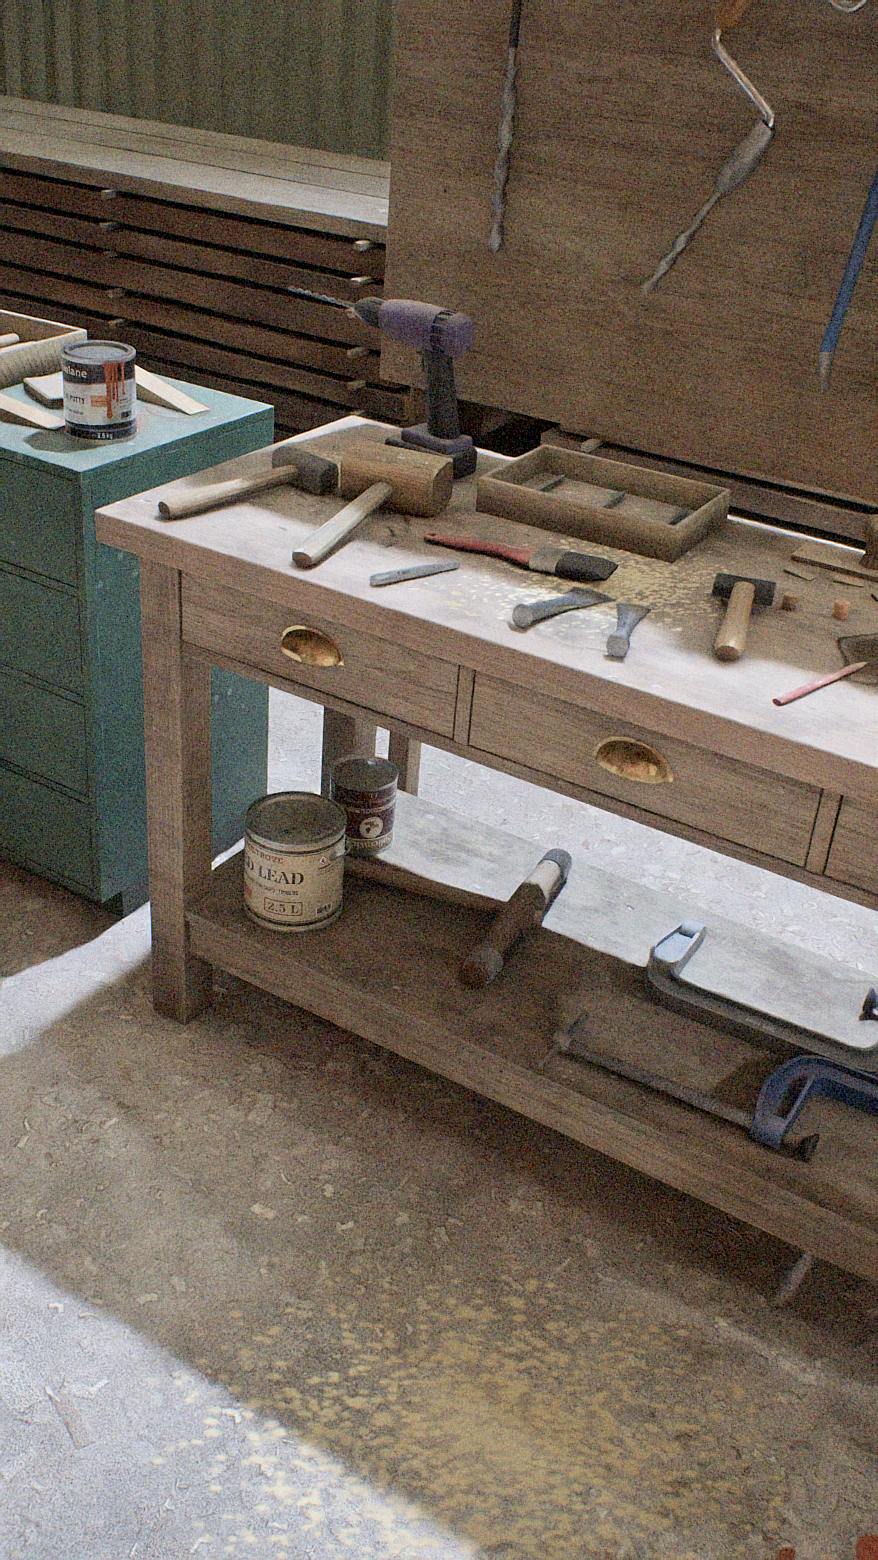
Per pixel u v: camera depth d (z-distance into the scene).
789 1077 2.055
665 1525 1.740
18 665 2.463
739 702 1.660
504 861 2.508
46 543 2.310
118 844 2.580
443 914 2.365
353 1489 1.752
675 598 1.900
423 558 1.957
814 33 1.866
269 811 2.299
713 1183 1.972
